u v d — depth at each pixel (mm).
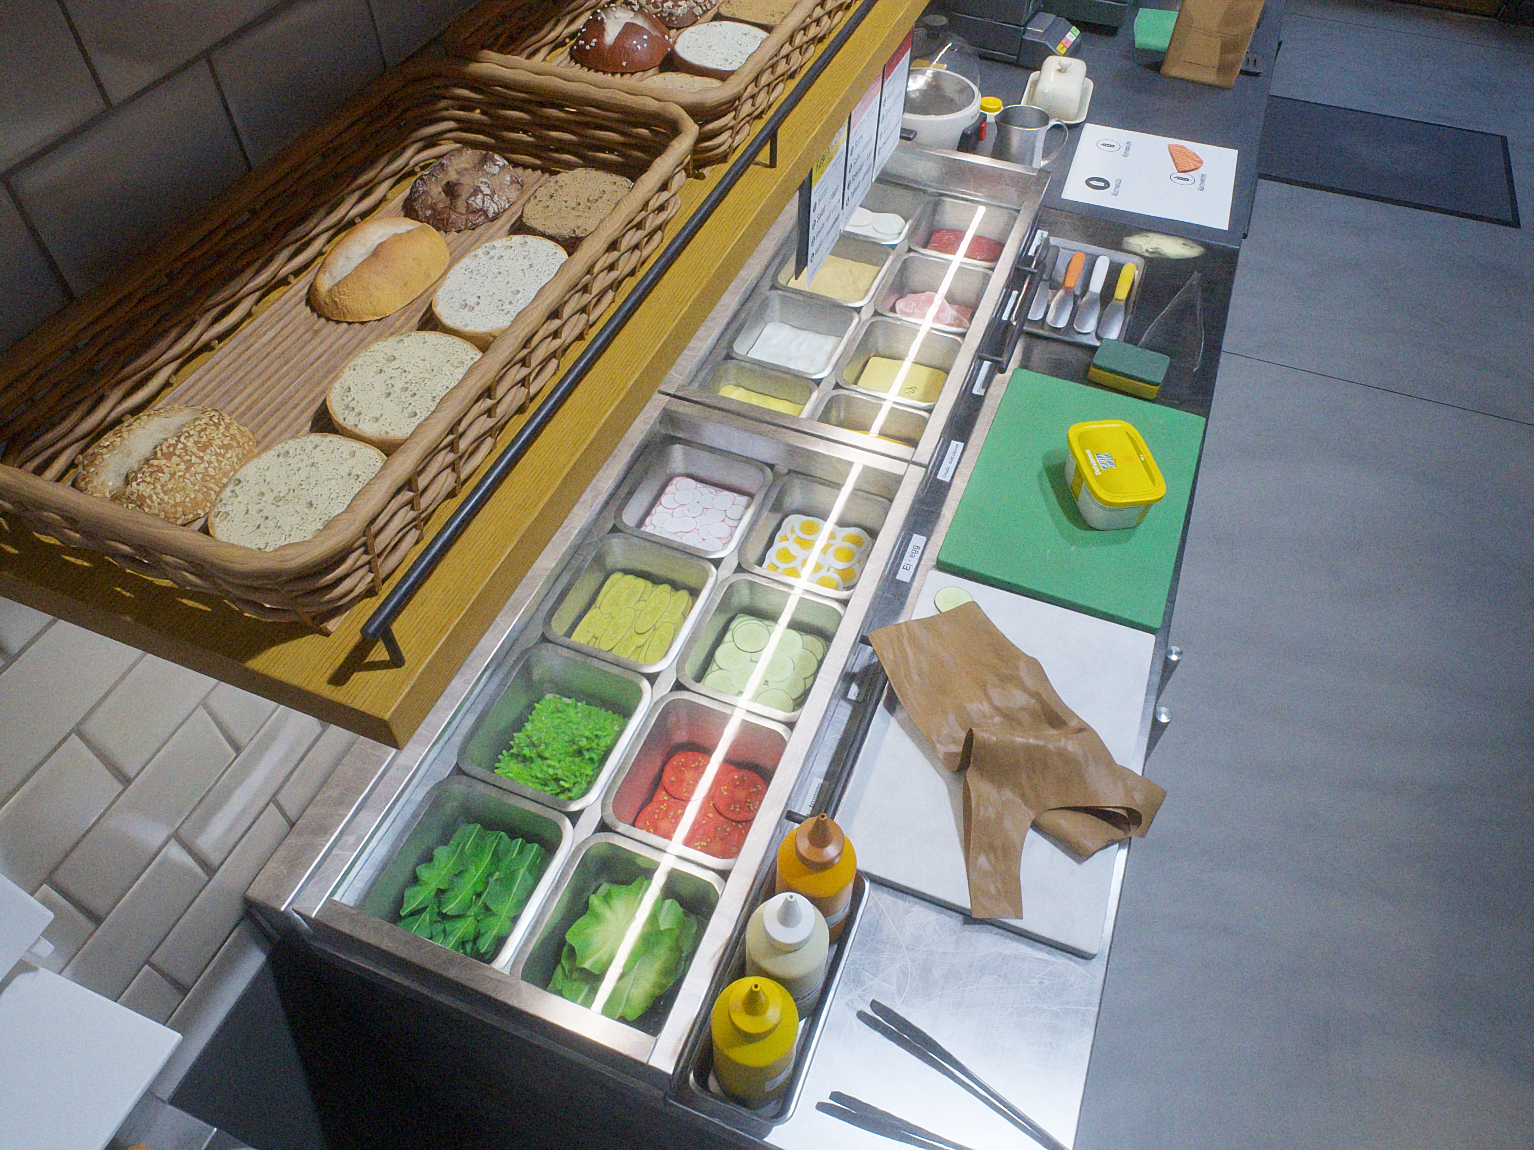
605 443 619
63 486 473
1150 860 1964
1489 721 2169
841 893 853
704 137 753
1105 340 1459
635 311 674
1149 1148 1656
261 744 870
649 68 877
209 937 880
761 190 768
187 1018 885
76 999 566
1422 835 2004
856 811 1016
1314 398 2807
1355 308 3065
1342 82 3966
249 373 619
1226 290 1592
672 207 702
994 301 1456
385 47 764
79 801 704
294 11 677
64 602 525
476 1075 1138
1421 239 3299
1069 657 1136
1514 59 4111
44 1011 561
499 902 1020
